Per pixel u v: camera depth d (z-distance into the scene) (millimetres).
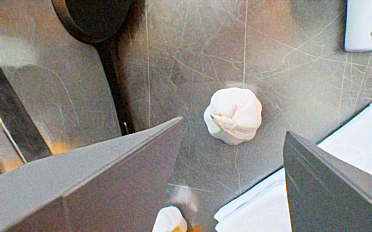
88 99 249
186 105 190
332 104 139
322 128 146
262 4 139
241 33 151
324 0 124
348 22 111
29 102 312
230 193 199
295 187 68
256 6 141
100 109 245
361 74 127
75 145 293
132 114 225
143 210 63
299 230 62
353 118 136
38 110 308
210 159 197
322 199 51
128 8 170
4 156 322
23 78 299
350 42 111
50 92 280
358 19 103
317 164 55
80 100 257
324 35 130
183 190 226
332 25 126
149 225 70
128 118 212
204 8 157
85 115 261
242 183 190
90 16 206
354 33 107
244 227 184
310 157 60
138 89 210
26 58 280
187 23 166
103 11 197
